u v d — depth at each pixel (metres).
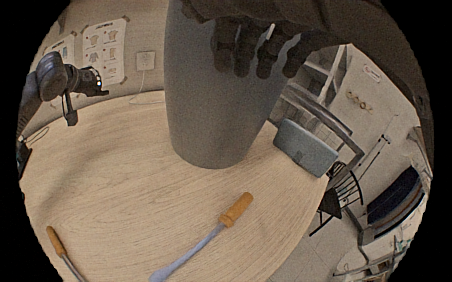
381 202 0.471
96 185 0.125
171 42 0.098
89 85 0.132
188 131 0.173
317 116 0.364
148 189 0.167
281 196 0.222
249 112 0.150
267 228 0.166
